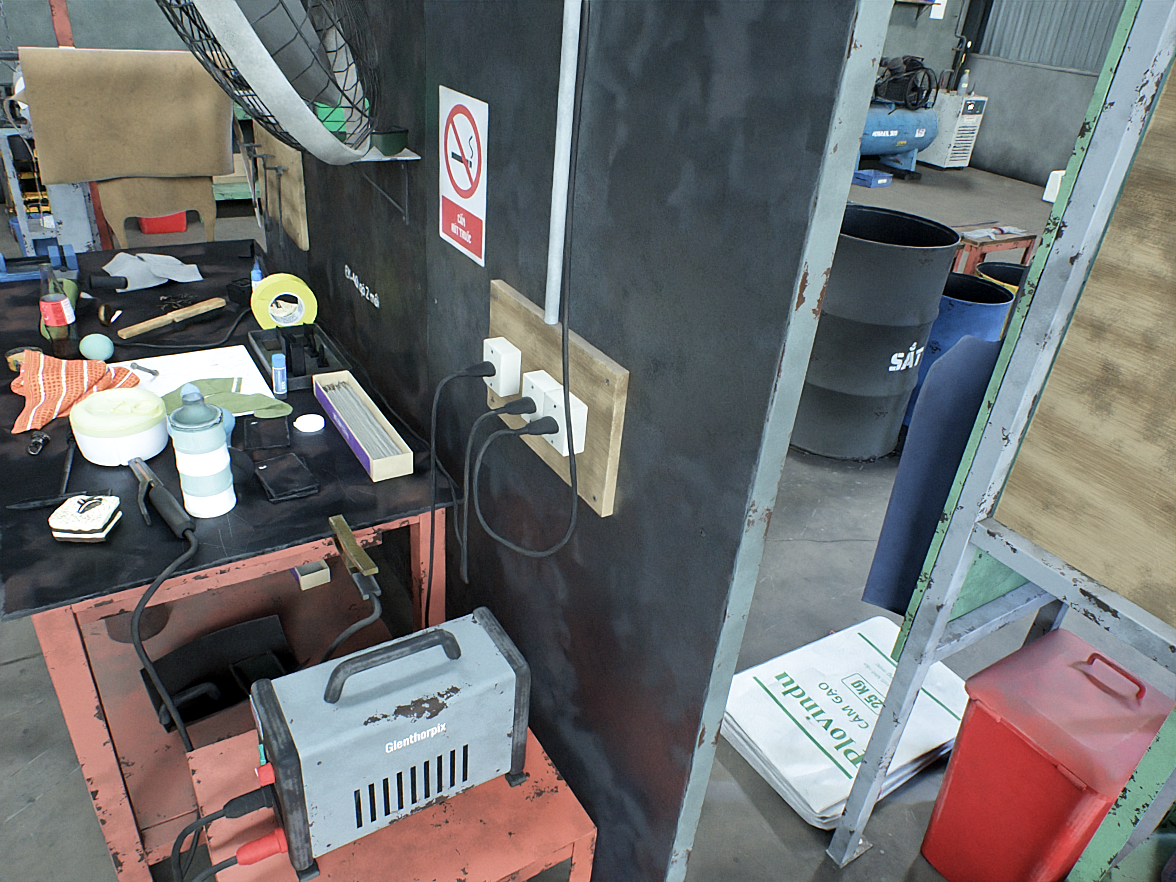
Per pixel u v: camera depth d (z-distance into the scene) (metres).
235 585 2.129
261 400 1.696
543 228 1.159
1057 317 1.162
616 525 1.153
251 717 1.776
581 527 1.242
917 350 3.179
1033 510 1.288
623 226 0.995
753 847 1.811
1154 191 1.058
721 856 1.786
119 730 1.717
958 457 1.475
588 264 1.079
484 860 1.183
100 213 4.381
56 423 1.570
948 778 1.701
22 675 2.041
